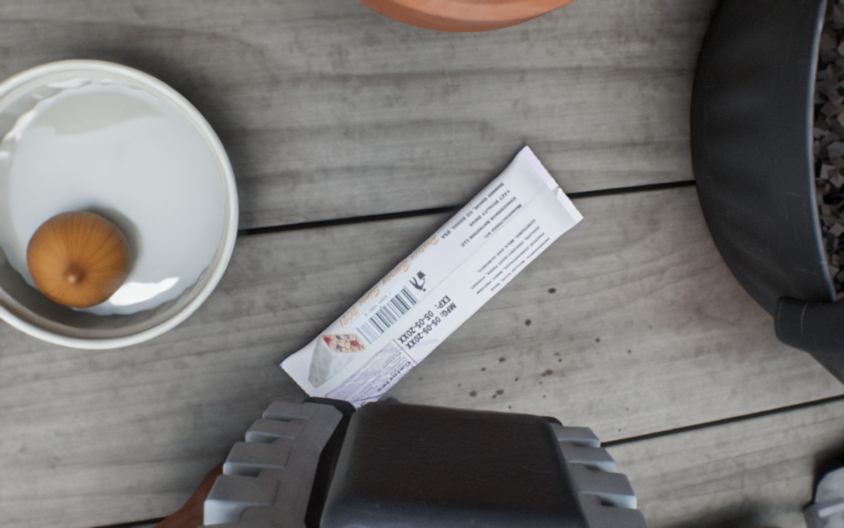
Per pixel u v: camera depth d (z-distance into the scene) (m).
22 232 0.299
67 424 0.322
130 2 0.301
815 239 0.238
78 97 0.296
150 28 0.304
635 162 0.354
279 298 0.331
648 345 0.370
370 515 0.059
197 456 0.335
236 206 0.283
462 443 0.072
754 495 0.396
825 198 0.357
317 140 0.324
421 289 0.328
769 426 0.391
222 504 0.122
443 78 0.330
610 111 0.348
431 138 0.333
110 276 0.284
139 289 0.311
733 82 0.293
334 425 0.160
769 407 0.389
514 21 0.220
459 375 0.353
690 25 0.349
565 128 0.345
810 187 0.234
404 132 0.331
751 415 0.392
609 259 0.359
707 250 0.368
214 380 0.331
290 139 0.322
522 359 0.358
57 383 0.318
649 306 0.366
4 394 0.314
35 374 0.316
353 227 0.333
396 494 0.061
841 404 0.399
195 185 0.310
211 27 0.309
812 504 0.402
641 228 0.359
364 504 0.059
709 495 0.390
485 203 0.330
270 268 0.328
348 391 0.328
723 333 0.377
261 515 0.119
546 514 0.060
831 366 0.296
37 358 0.315
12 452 0.319
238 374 0.333
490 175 0.341
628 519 0.126
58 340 0.277
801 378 0.391
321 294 0.334
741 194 0.291
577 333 0.361
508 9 0.210
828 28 0.312
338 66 0.321
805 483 0.402
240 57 0.313
